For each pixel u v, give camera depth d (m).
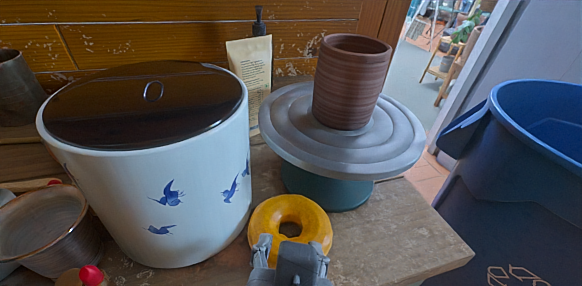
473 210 0.756
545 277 0.640
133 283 0.268
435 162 1.709
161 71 0.267
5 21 0.463
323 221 0.299
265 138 0.299
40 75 0.532
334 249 0.311
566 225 0.562
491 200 0.682
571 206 0.532
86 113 0.199
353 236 0.326
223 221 0.264
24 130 0.454
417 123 0.333
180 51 0.584
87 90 0.227
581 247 0.558
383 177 0.263
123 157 0.170
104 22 0.511
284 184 0.382
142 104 0.214
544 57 1.108
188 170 0.197
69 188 0.261
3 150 0.411
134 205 0.202
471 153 0.762
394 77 2.795
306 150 0.276
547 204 0.566
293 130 0.304
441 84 2.724
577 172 0.499
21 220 0.249
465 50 1.968
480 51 1.411
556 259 0.604
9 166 0.385
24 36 0.485
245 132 0.245
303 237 0.282
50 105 0.205
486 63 1.352
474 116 0.757
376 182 0.406
